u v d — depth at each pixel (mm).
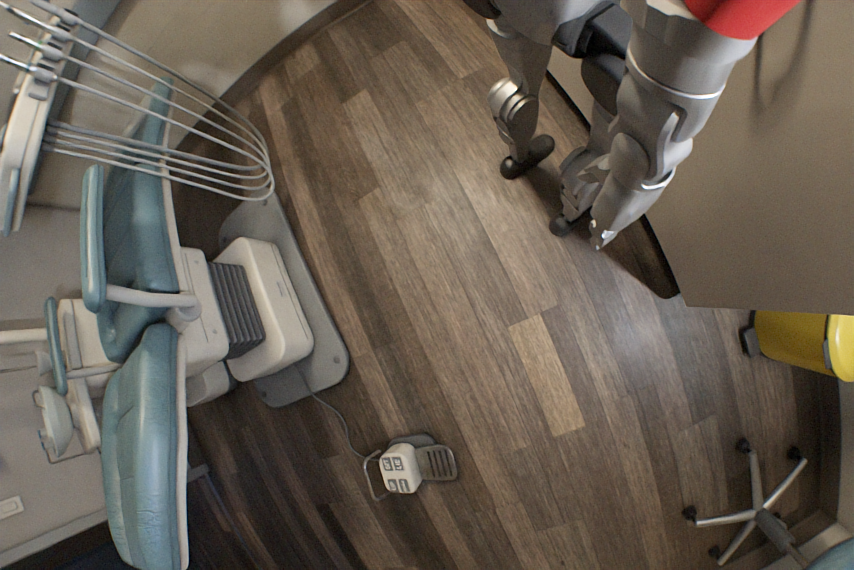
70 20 227
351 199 1077
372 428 1108
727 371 736
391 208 1033
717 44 64
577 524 903
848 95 89
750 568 608
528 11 211
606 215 271
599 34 203
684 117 122
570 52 242
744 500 700
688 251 575
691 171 431
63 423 543
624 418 850
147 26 591
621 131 181
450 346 1002
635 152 178
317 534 1250
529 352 930
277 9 865
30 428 646
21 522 444
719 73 83
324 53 1089
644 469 831
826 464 547
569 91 716
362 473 1138
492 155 921
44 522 533
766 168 250
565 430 908
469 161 945
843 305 187
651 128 144
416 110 984
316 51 1102
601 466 876
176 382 529
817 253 214
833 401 521
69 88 550
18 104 184
